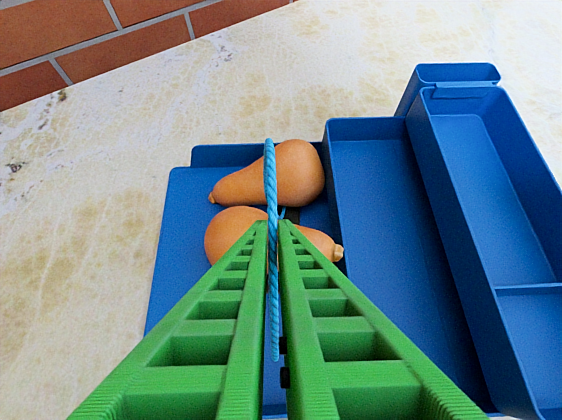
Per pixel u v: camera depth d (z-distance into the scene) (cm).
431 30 47.5
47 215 31.4
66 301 27.4
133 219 31.3
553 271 21.0
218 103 39.3
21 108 38.3
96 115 38.0
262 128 37.4
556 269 20.8
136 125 37.3
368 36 46.5
